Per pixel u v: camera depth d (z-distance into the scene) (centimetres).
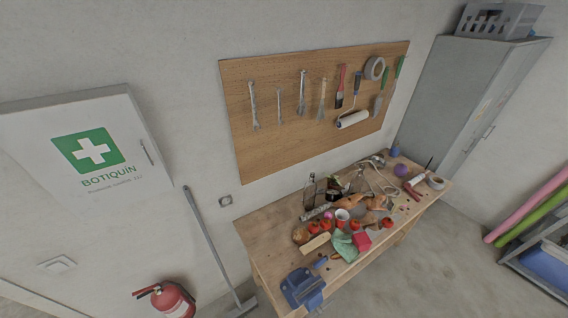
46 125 46.3
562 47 139.0
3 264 66.3
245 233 114.1
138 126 57.2
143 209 84.6
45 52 46.7
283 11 71.3
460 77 126.9
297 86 90.5
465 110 130.9
